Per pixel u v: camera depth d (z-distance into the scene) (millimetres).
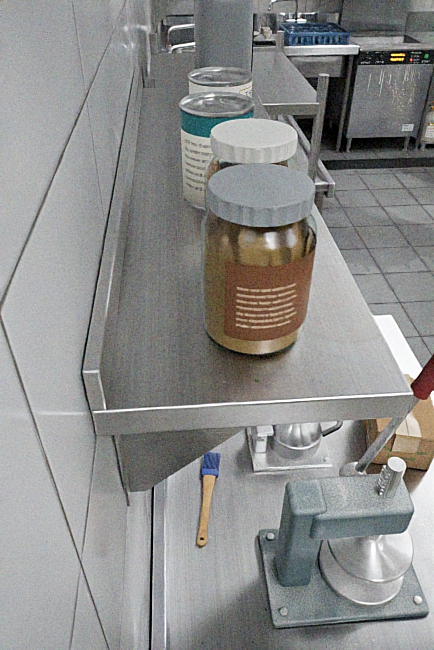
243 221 347
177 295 484
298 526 759
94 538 374
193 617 863
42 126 283
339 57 4282
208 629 849
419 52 4199
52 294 287
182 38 4128
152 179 694
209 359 415
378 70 4260
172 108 945
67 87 357
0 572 190
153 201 642
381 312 2842
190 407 377
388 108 4459
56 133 316
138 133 839
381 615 852
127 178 618
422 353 2578
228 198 348
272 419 392
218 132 452
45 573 247
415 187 4133
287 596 874
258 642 834
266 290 372
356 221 3678
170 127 862
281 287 374
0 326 203
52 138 305
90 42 472
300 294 391
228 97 606
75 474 322
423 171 4388
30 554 226
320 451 1117
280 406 383
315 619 846
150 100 986
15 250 226
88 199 420
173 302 476
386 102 4426
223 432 517
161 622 764
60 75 336
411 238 3487
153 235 574
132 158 707
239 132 452
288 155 444
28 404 234
